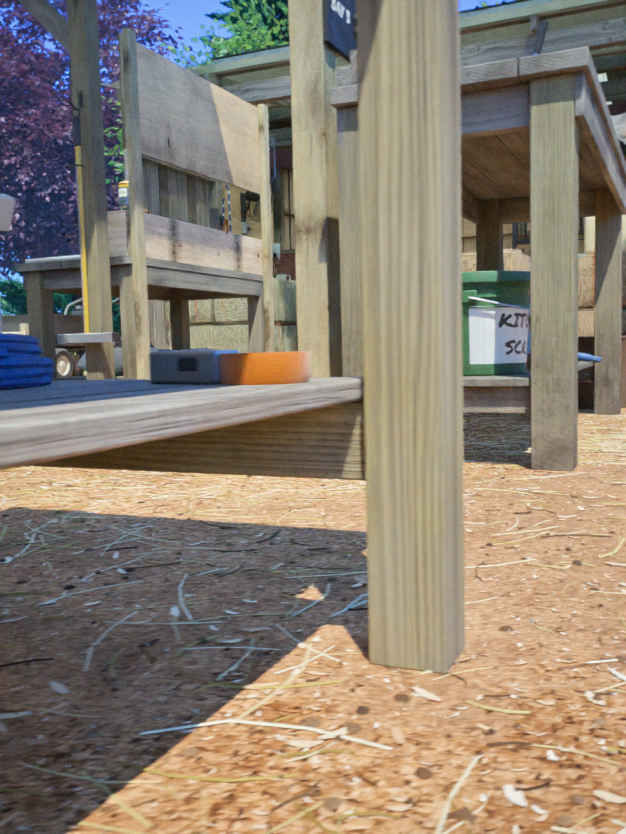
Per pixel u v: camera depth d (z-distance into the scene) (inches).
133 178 149.78
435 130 26.25
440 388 26.92
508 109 70.53
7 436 13.52
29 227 890.83
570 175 68.07
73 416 15.08
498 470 71.21
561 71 67.14
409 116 26.54
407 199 26.80
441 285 26.66
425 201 26.57
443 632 27.60
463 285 77.81
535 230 69.53
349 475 29.08
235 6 697.45
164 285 161.23
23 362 27.27
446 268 27.12
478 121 71.60
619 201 109.58
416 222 26.74
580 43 207.91
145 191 273.86
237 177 187.20
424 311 26.89
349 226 76.02
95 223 141.80
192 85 169.79
